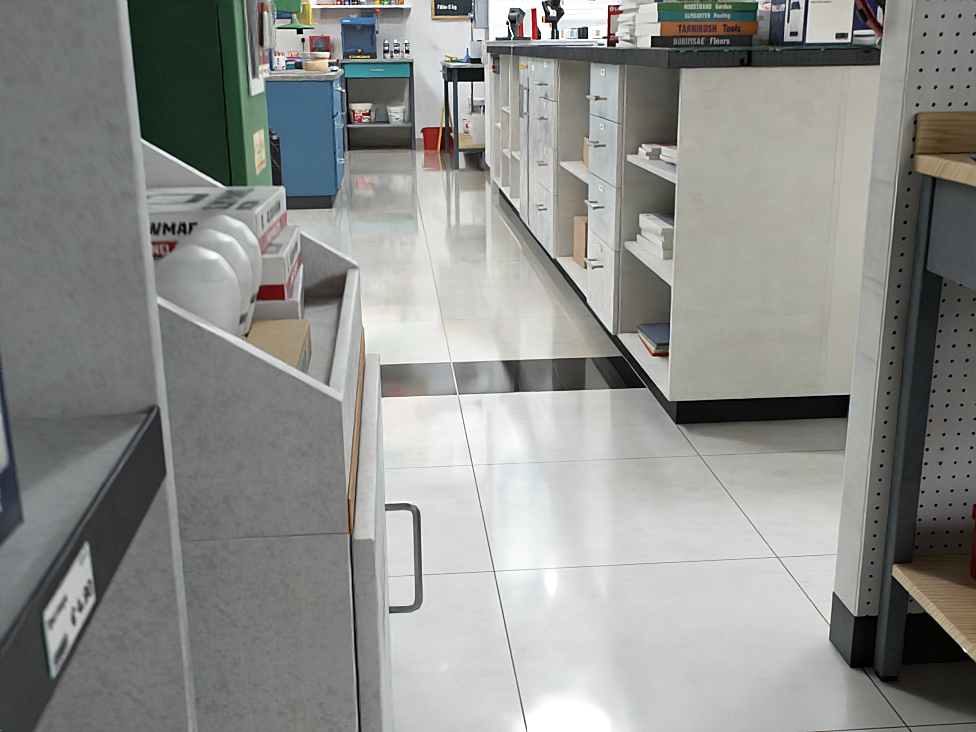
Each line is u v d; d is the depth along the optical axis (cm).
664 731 174.4
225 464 69.8
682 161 286.9
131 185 55.0
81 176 54.6
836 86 285.1
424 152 1108.0
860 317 182.3
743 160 288.3
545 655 196.2
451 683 187.9
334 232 640.3
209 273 70.3
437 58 1163.4
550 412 324.9
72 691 62.4
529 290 485.7
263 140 162.7
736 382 305.6
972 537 186.4
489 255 566.8
